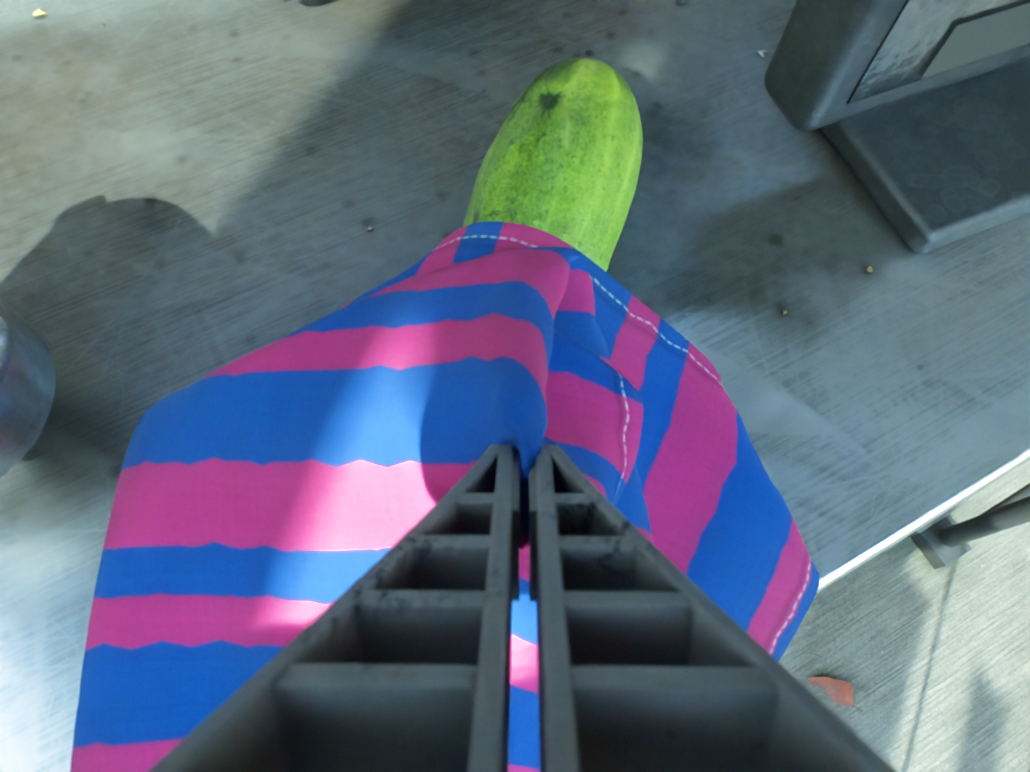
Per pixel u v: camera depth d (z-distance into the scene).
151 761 0.166
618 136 0.206
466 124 0.259
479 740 0.059
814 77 0.197
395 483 0.151
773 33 0.282
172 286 0.229
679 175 0.252
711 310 0.231
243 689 0.065
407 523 0.154
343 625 0.076
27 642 0.186
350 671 0.067
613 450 0.165
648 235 0.241
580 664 0.080
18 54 0.266
